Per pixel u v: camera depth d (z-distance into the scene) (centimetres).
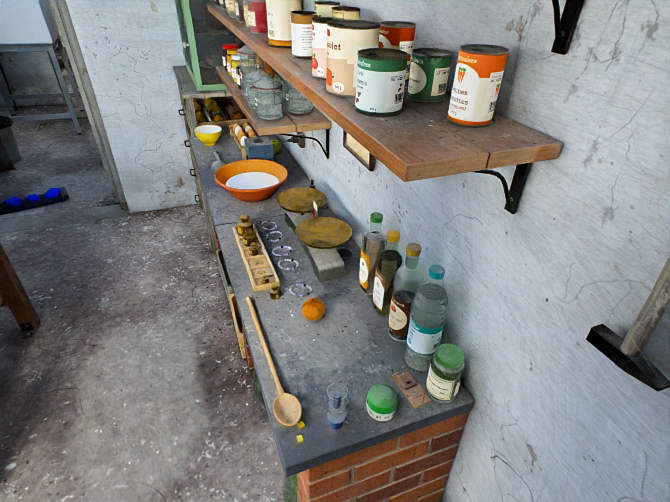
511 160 62.8
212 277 268.4
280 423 93.5
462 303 98.3
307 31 106.2
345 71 79.3
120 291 255.4
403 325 110.4
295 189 158.6
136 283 261.9
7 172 381.0
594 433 70.4
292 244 151.2
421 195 106.3
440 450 109.3
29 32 402.0
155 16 269.4
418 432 99.2
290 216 156.4
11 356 213.9
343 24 78.1
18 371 206.7
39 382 201.8
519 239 77.7
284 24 118.7
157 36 275.2
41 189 357.7
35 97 499.1
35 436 180.1
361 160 131.6
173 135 310.6
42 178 374.1
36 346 219.5
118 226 314.5
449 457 112.6
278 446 89.7
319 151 174.7
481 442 101.8
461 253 95.0
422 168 57.7
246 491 163.3
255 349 110.6
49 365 209.9
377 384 96.8
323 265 133.2
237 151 220.2
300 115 159.5
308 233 136.5
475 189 86.7
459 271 97.0
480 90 66.0
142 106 293.5
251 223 151.3
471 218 89.5
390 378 104.2
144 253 287.9
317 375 104.3
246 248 144.5
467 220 90.9
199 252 290.5
